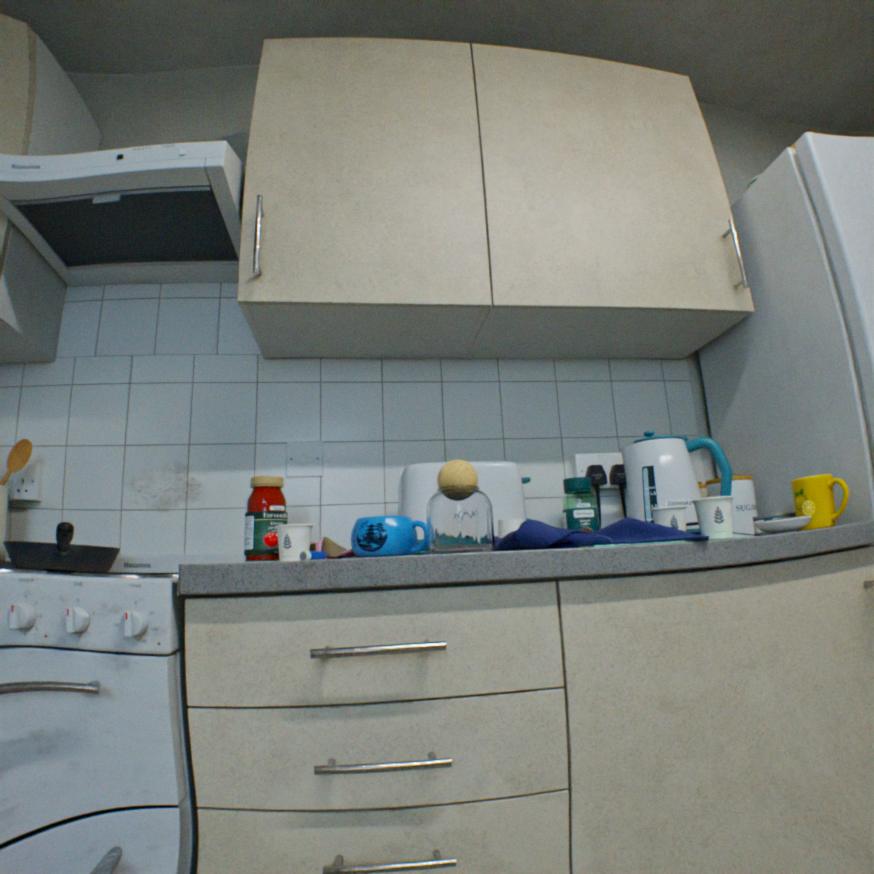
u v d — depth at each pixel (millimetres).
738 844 740
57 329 1344
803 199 1083
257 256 1077
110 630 688
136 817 630
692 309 1229
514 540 860
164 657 688
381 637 754
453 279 1167
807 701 803
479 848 701
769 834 750
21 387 1309
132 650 687
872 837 770
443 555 768
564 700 764
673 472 1193
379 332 1280
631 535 902
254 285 1109
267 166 1174
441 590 778
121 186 1025
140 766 645
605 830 725
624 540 904
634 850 721
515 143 1267
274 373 1403
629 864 716
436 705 742
